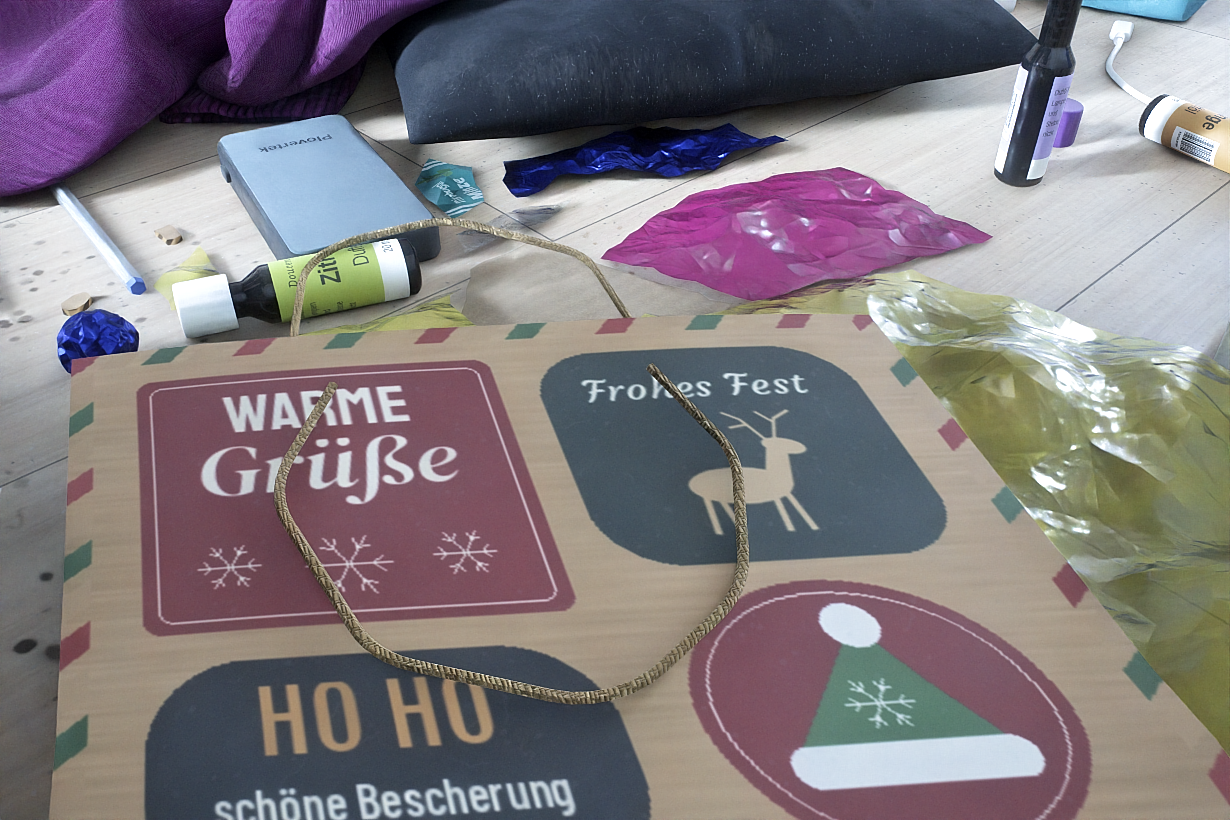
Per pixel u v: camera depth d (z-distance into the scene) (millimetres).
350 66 583
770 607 285
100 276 468
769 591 288
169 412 342
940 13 593
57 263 476
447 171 544
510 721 263
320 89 616
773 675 270
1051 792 245
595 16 540
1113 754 251
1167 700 262
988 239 496
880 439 327
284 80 570
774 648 276
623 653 276
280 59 558
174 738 261
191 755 258
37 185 512
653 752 254
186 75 588
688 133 578
